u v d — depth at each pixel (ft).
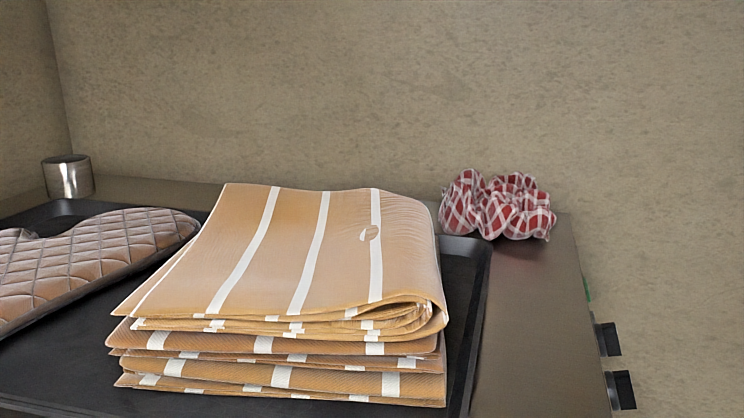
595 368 1.299
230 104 2.662
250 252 1.404
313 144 2.613
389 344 1.098
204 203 2.449
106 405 1.137
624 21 2.120
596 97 2.227
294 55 2.502
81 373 1.239
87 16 2.716
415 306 1.094
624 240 2.374
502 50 2.265
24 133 2.694
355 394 1.118
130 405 1.136
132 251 1.670
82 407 1.050
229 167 2.771
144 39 2.674
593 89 2.221
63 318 1.464
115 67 2.764
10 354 1.310
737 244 2.262
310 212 1.603
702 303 2.372
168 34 2.633
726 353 2.411
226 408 1.126
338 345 1.105
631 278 2.417
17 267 1.546
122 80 2.776
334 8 2.390
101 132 2.907
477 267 1.751
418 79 2.390
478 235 2.090
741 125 2.127
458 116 2.394
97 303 1.540
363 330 1.101
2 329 1.308
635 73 2.165
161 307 1.117
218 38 2.573
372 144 2.536
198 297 1.146
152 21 2.633
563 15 2.167
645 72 2.155
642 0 2.083
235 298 1.140
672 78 2.137
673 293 2.390
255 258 1.372
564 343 1.397
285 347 1.112
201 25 2.575
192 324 1.116
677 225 2.299
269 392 1.153
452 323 1.438
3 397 1.101
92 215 2.212
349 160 2.590
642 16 2.099
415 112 2.438
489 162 2.421
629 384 1.697
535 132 2.331
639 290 2.424
